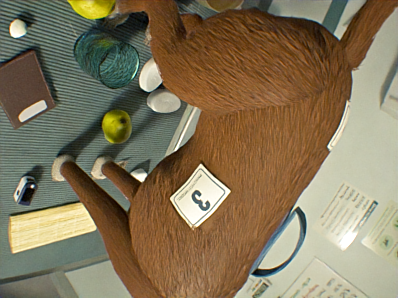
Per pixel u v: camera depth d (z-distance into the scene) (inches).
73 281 71.90
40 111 16.24
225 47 9.78
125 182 20.01
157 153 28.75
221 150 10.79
